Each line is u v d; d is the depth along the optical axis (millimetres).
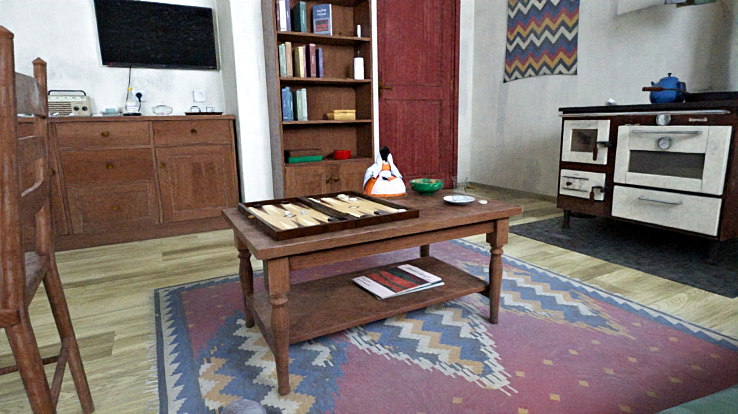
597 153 2391
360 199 1541
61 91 2662
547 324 1483
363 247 1179
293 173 2752
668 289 1774
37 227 963
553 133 3542
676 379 1161
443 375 1202
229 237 2718
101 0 2690
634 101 2927
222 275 2042
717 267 2001
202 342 1411
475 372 1214
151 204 2671
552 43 3437
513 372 1210
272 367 1257
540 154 3683
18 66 2608
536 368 1225
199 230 2842
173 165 2702
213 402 1107
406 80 3973
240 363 1283
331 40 2834
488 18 4054
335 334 1446
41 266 891
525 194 3860
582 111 2523
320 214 1306
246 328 1501
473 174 4484
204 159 2786
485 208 1383
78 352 1050
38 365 716
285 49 2654
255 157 2877
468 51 4268
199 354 1338
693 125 2017
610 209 2432
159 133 2630
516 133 3898
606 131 2379
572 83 3335
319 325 1227
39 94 859
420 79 4047
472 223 1366
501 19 3911
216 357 1320
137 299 1781
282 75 2661
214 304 1705
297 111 2740
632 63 2912
